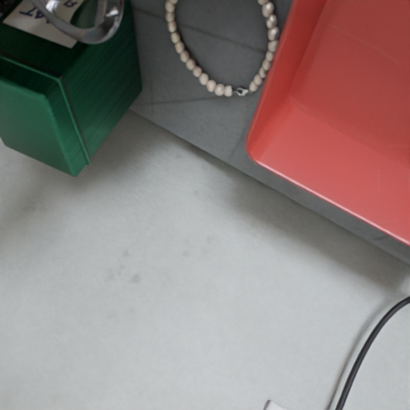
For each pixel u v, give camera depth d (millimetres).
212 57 243
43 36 225
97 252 307
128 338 294
